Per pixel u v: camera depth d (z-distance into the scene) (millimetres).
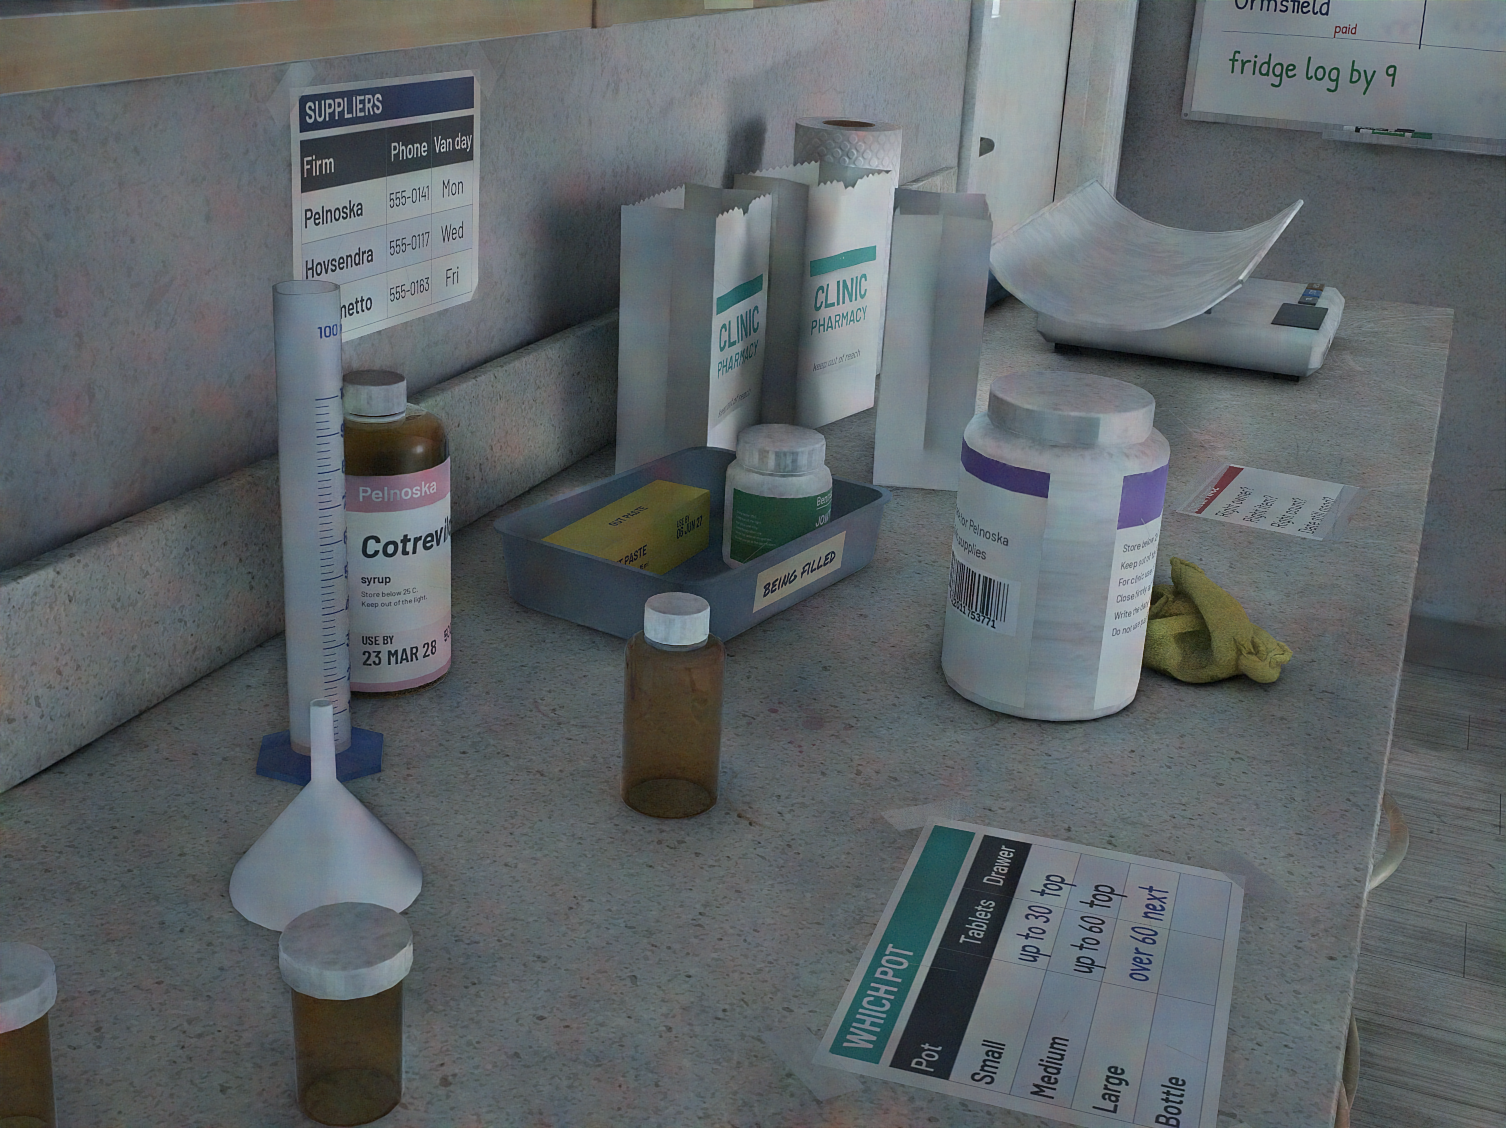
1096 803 899
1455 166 3208
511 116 1234
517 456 1276
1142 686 1036
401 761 903
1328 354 1837
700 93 1526
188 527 944
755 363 1390
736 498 1146
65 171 850
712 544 1215
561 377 1320
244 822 838
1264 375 1741
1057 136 3226
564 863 818
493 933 761
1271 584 1203
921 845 849
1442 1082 2233
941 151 2252
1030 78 2957
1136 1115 668
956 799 892
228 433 1001
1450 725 3223
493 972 735
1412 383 1741
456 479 1200
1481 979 2455
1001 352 1773
